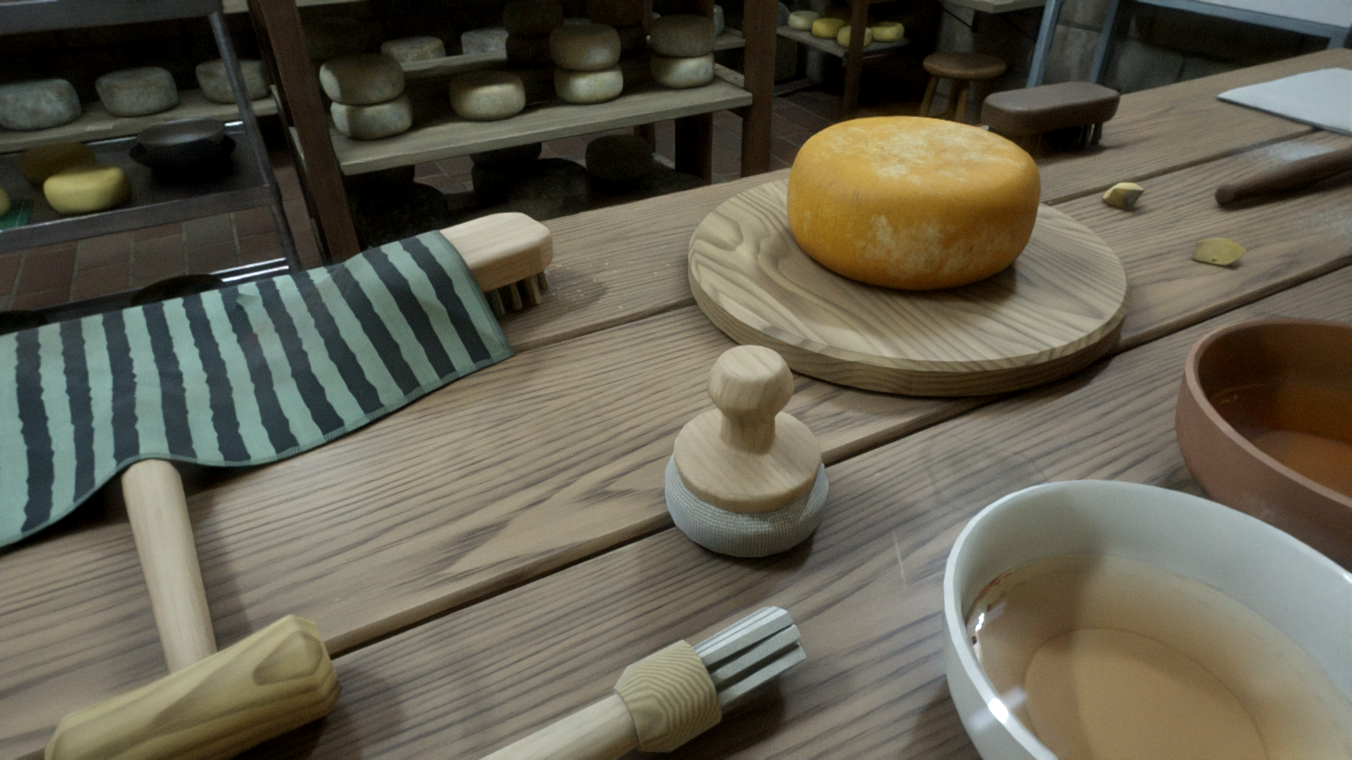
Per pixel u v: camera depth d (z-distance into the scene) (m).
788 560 0.354
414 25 3.389
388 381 0.446
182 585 0.314
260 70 2.986
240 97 1.502
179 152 1.677
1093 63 2.626
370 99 1.583
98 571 0.353
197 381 0.465
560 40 1.735
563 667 0.311
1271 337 0.395
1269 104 0.837
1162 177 0.700
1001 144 0.506
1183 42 2.417
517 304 0.525
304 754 0.284
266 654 0.274
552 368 0.475
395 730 0.291
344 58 1.623
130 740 0.253
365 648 0.320
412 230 1.727
